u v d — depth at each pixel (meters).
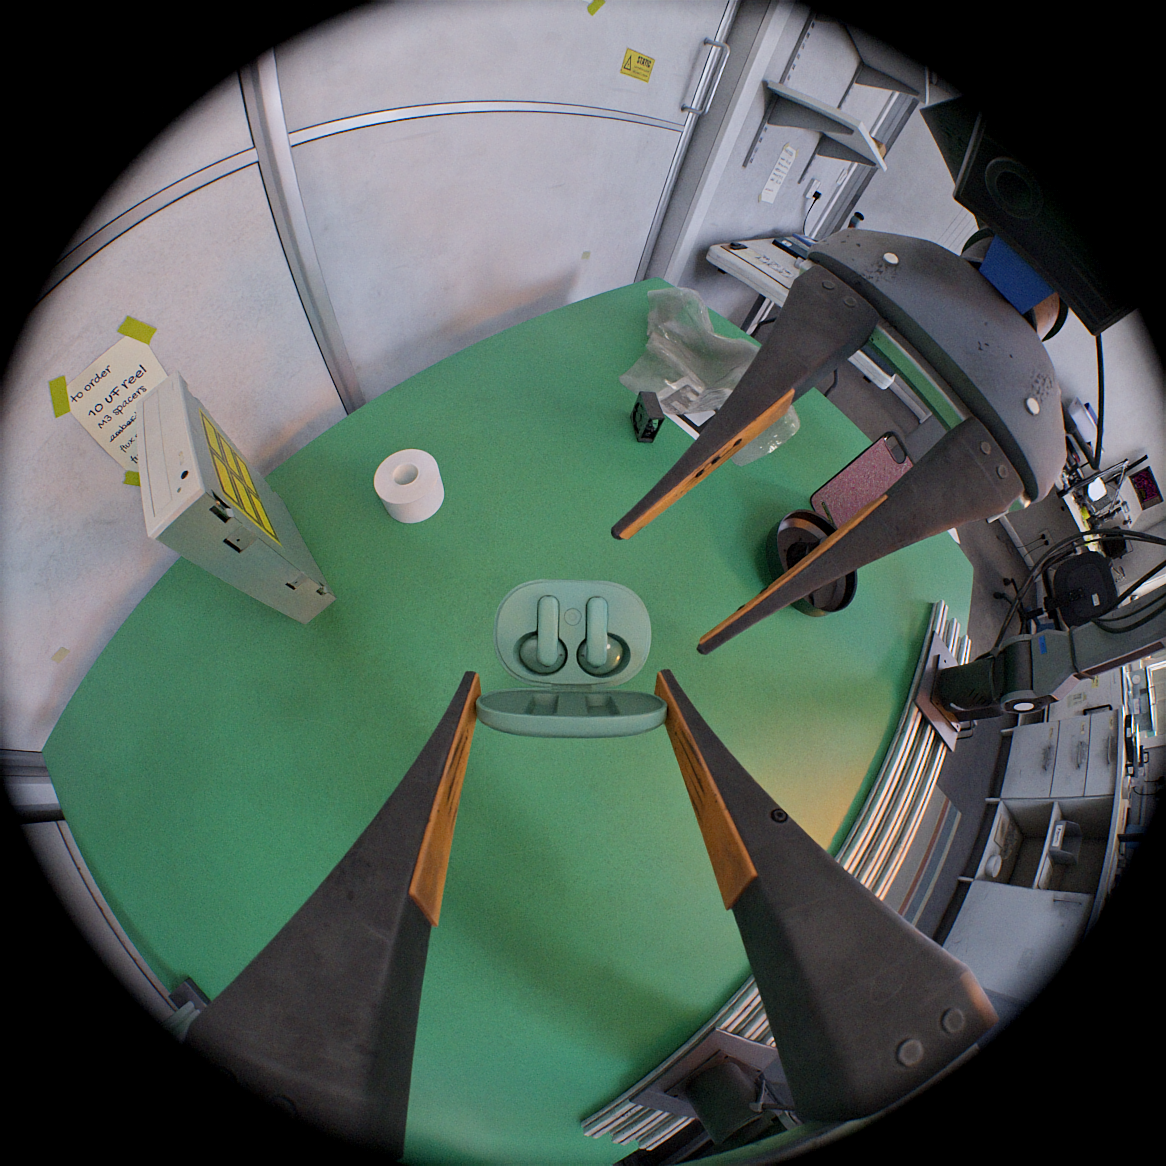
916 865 0.956
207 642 0.264
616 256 0.689
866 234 0.079
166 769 0.208
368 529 0.338
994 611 1.581
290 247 0.225
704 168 0.502
